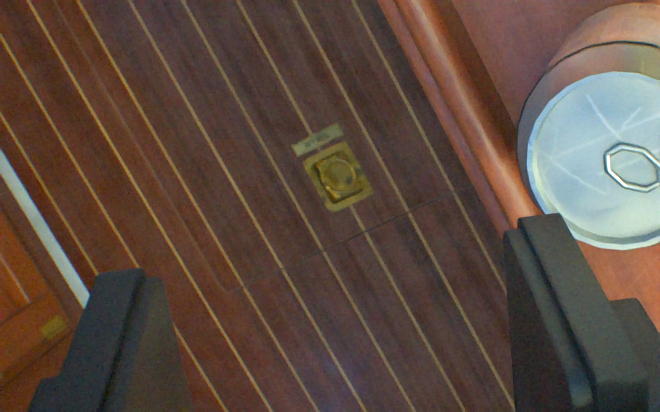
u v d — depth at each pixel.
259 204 1.298
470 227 1.250
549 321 0.107
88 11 1.252
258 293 1.344
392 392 1.356
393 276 1.295
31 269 1.324
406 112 1.215
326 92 1.227
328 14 1.192
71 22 1.262
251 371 1.390
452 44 0.393
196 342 1.392
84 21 1.258
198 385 1.417
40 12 1.266
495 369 1.312
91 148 1.320
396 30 0.441
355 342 1.340
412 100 1.208
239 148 1.276
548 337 0.105
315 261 1.310
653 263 0.435
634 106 0.302
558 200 0.317
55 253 1.389
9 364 1.229
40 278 1.333
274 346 1.368
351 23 1.190
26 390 1.260
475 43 0.418
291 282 1.328
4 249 1.294
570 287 0.110
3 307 1.264
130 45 1.257
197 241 1.336
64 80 1.293
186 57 1.247
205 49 1.239
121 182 1.328
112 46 1.262
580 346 0.100
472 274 1.272
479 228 1.248
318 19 1.197
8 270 1.290
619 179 0.308
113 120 1.298
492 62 0.419
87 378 0.101
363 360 1.348
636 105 0.301
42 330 1.300
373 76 1.208
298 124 1.249
